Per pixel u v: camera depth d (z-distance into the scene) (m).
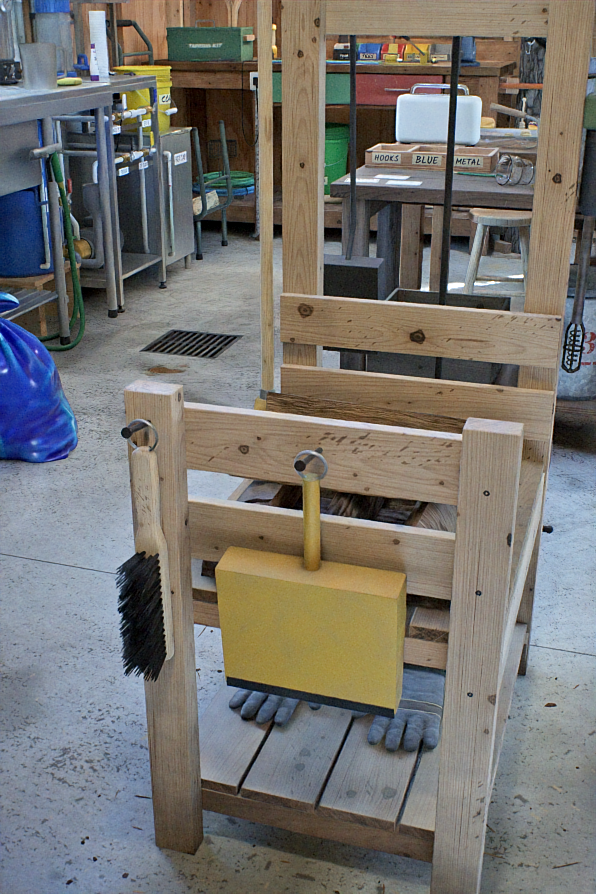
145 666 1.344
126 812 1.627
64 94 3.567
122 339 3.932
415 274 3.447
